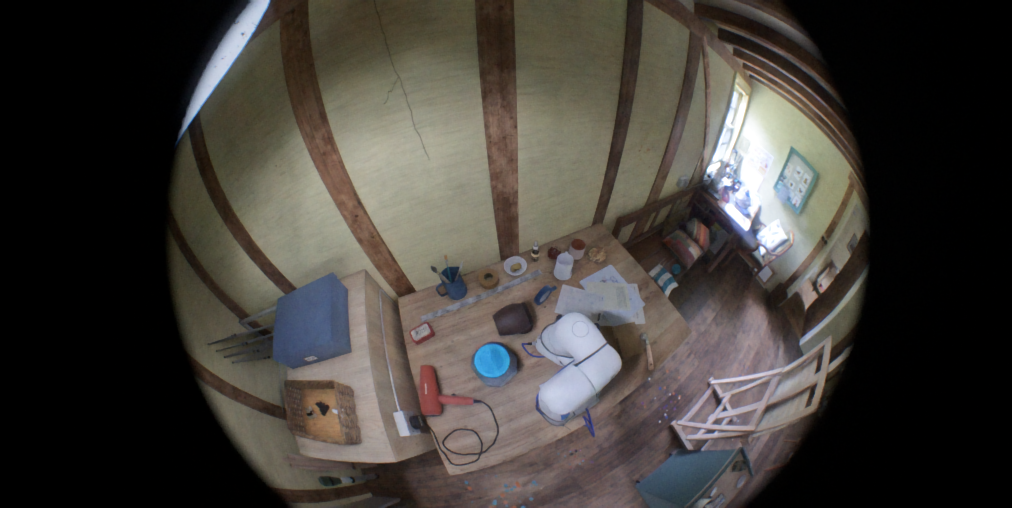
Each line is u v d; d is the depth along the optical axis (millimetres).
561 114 697
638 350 745
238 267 359
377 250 723
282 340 382
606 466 847
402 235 747
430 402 573
